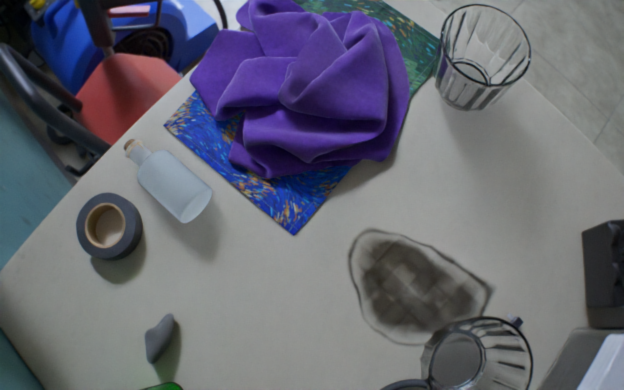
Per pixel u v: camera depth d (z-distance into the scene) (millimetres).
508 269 425
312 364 415
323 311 425
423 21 485
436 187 445
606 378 283
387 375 409
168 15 1161
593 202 435
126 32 1093
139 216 445
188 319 428
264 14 481
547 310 414
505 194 441
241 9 497
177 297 432
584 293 415
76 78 1094
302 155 428
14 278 442
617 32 1415
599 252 380
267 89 442
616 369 284
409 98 464
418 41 477
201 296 432
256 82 444
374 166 452
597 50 1400
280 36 464
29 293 438
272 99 441
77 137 644
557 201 437
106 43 834
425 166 450
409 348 414
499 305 418
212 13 1475
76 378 418
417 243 434
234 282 434
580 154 446
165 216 450
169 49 1373
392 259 431
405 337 416
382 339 417
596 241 386
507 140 452
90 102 861
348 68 433
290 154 452
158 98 846
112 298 434
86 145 677
